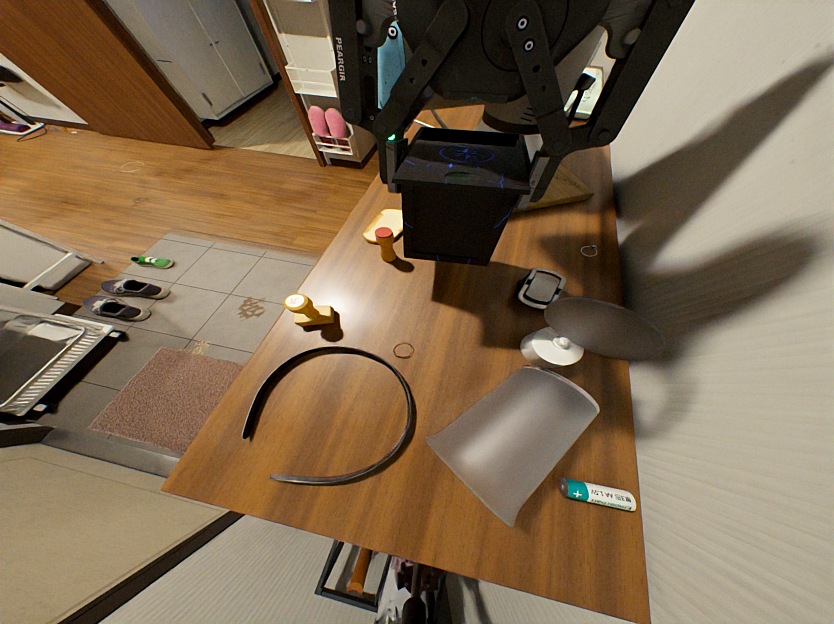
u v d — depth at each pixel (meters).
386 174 0.170
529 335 0.253
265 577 0.495
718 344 0.191
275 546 0.582
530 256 0.322
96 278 1.256
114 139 1.879
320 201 1.570
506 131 0.300
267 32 1.086
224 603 0.427
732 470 0.160
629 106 0.113
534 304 0.265
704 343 0.201
